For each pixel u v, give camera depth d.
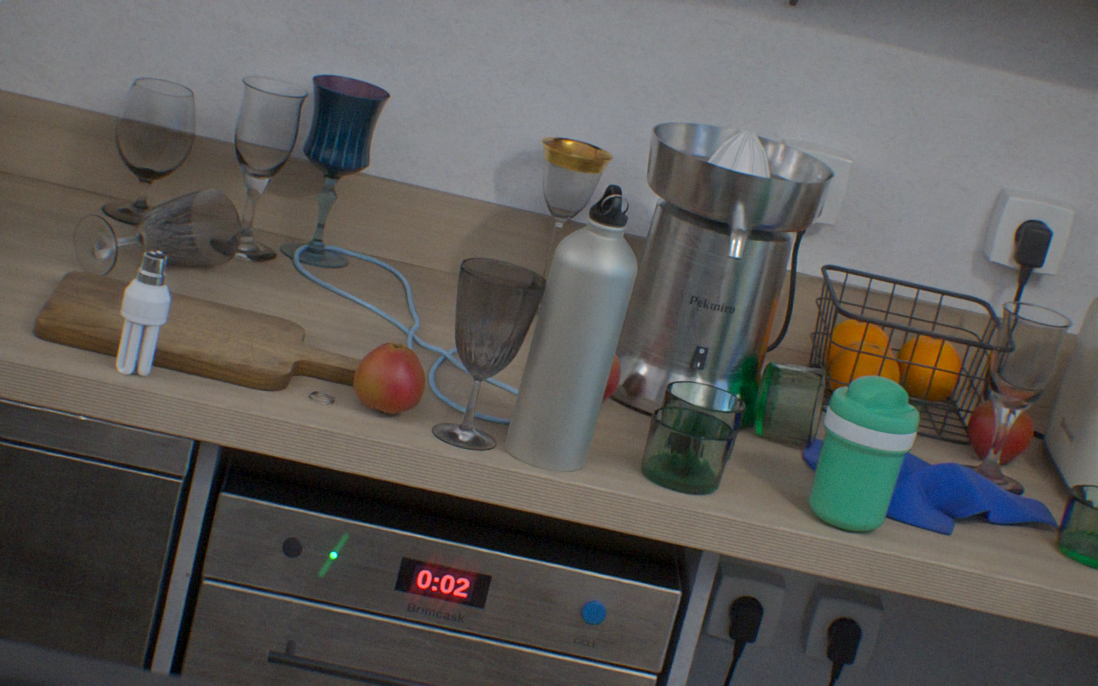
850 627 3.327
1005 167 3.228
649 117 3.204
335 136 3.094
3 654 1.292
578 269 2.612
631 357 2.924
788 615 3.391
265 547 2.721
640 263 2.936
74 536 2.698
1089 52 3.189
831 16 3.172
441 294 3.148
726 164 2.888
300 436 2.647
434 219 3.217
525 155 3.215
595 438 2.800
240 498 2.705
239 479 2.744
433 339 2.983
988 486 2.858
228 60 3.177
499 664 2.761
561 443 2.669
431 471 2.659
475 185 3.225
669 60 3.184
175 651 2.824
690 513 2.676
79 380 2.627
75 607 2.720
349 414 2.695
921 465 2.879
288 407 2.673
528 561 2.729
